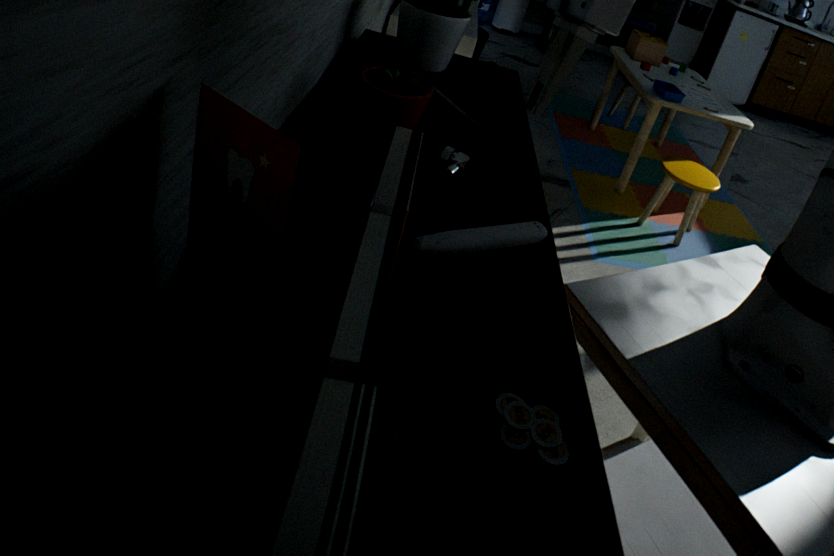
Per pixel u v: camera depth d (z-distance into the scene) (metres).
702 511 0.828
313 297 0.458
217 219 0.359
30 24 0.198
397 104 0.740
